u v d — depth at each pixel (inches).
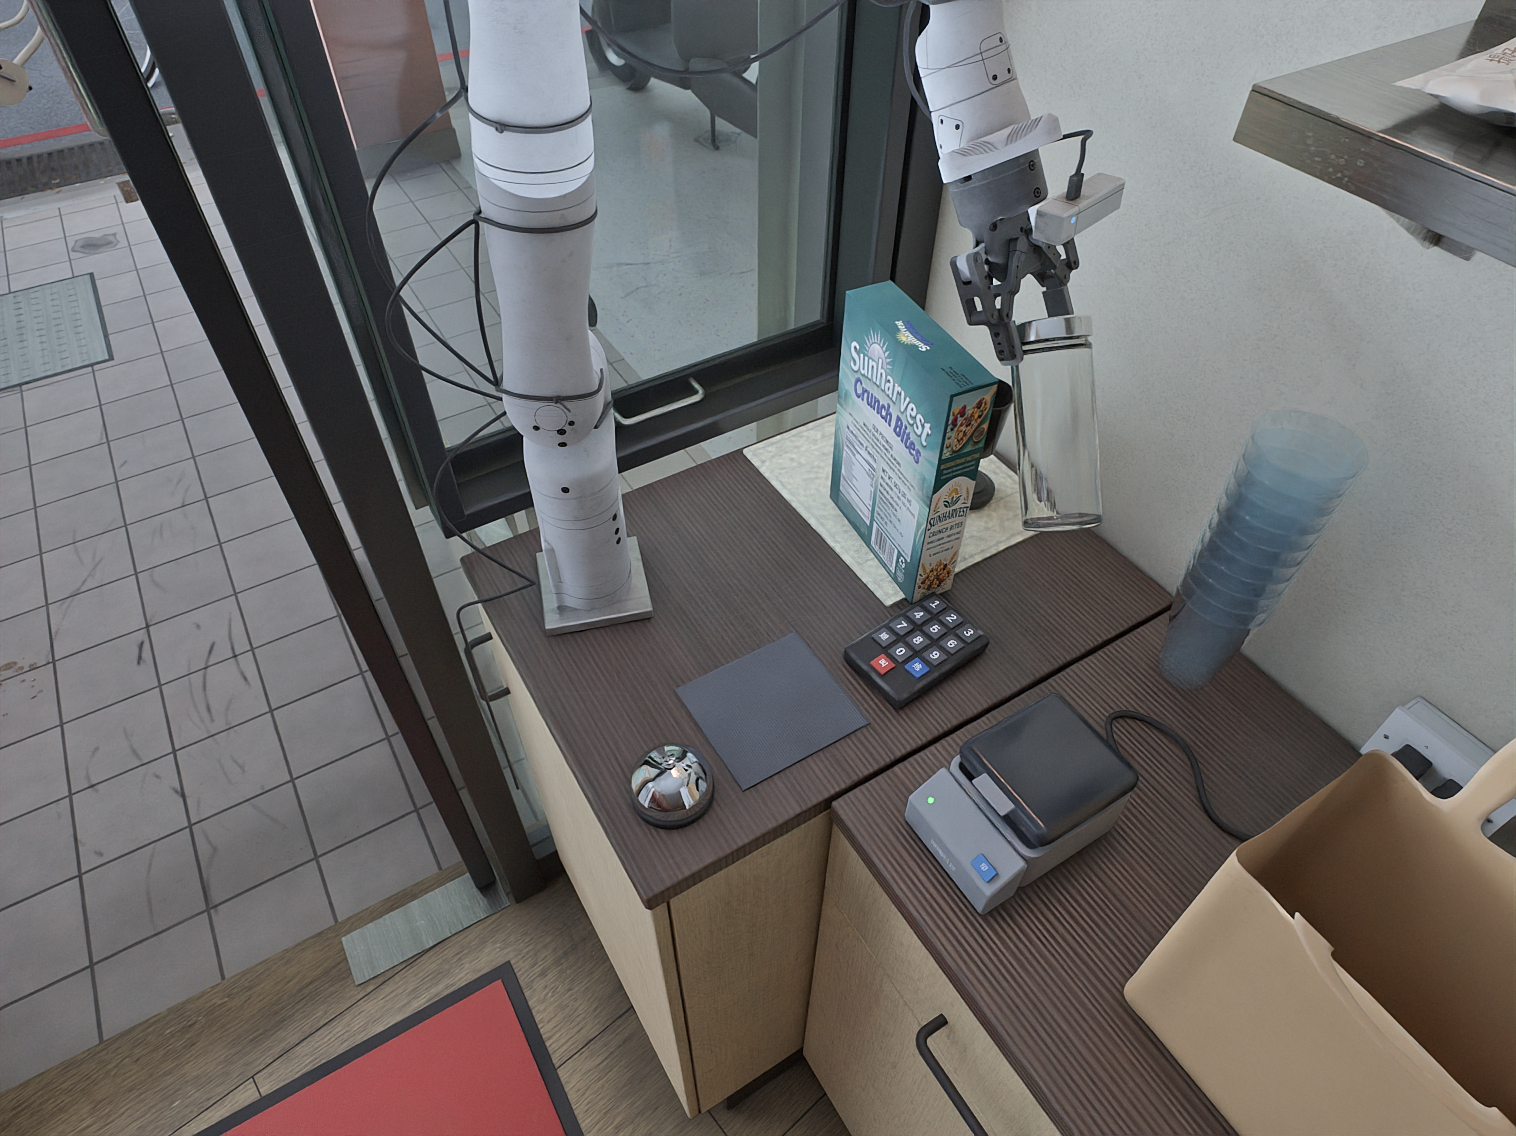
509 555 45.37
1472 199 19.36
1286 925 23.35
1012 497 48.01
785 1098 61.02
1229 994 26.46
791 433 51.49
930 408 36.06
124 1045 63.06
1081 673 40.62
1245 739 38.35
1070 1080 29.72
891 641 40.57
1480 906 25.25
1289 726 38.78
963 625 41.33
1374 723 37.20
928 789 34.39
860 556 45.15
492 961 66.97
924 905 33.60
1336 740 38.32
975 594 43.72
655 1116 60.30
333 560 44.63
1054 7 37.37
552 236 28.94
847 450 44.13
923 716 39.10
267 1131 59.42
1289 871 31.04
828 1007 49.38
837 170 47.03
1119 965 32.17
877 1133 50.64
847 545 45.65
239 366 36.55
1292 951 23.57
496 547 45.74
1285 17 30.06
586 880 55.07
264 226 31.67
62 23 27.50
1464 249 28.10
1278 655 40.03
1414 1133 22.39
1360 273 31.10
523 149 26.87
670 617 42.73
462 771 56.22
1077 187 28.06
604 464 37.26
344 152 31.53
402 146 28.89
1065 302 32.75
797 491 48.29
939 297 50.48
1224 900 24.96
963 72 28.22
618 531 40.11
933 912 33.43
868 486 43.25
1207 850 35.05
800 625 42.43
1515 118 20.05
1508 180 18.87
